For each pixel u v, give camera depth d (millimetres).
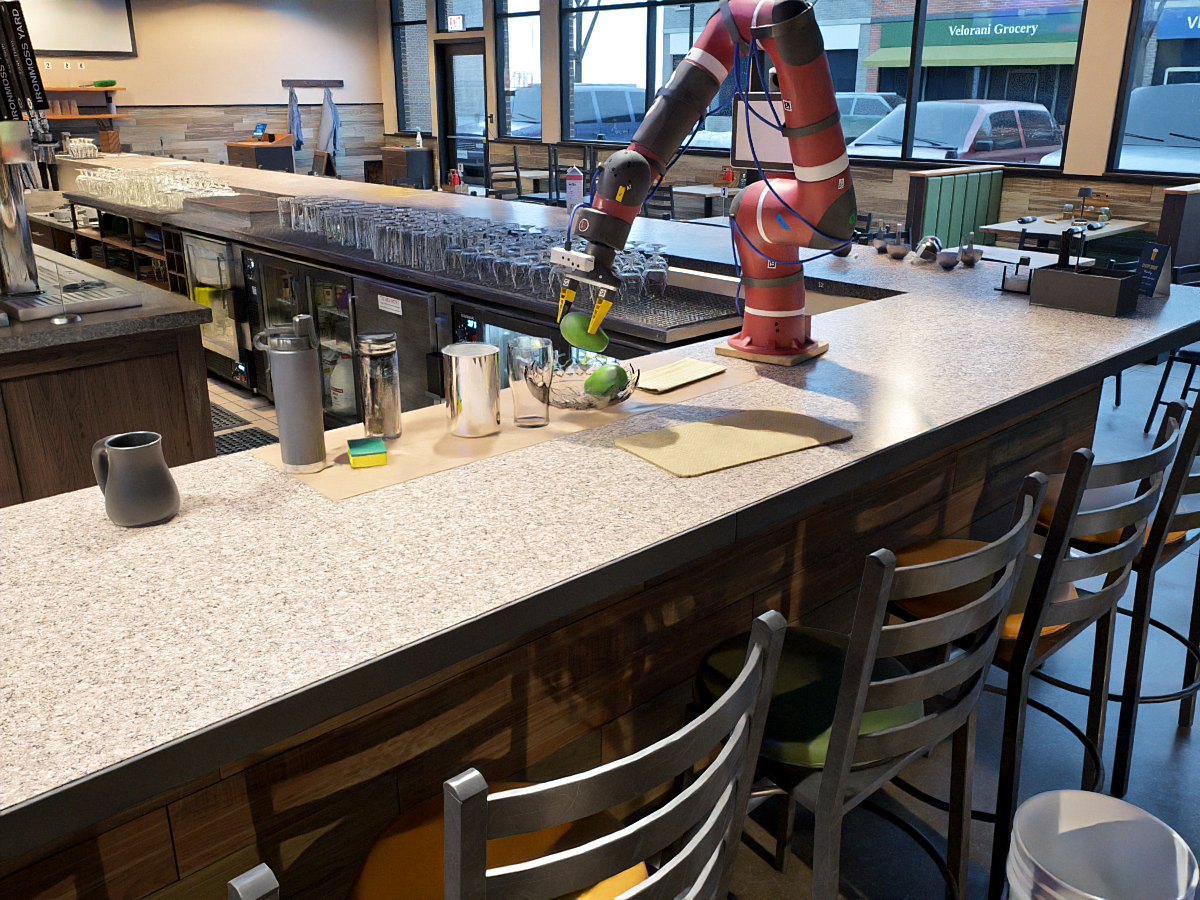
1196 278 6551
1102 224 6974
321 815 1483
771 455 1701
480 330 3869
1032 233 6270
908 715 1710
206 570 1303
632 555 1352
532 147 12164
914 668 3035
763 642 1195
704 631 2029
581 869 1013
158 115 12339
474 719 1647
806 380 2156
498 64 12357
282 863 1456
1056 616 1909
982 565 1448
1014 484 2889
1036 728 2784
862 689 1444
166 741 962
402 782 1576
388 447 1747
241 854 1404
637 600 1858
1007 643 2027
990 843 2359
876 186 8914
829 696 1752
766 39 1865
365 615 1192
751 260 2268
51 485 2907
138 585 1263
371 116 14242
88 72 11721
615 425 1866
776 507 1556
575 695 1807
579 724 1834
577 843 1411
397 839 1419
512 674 1682
